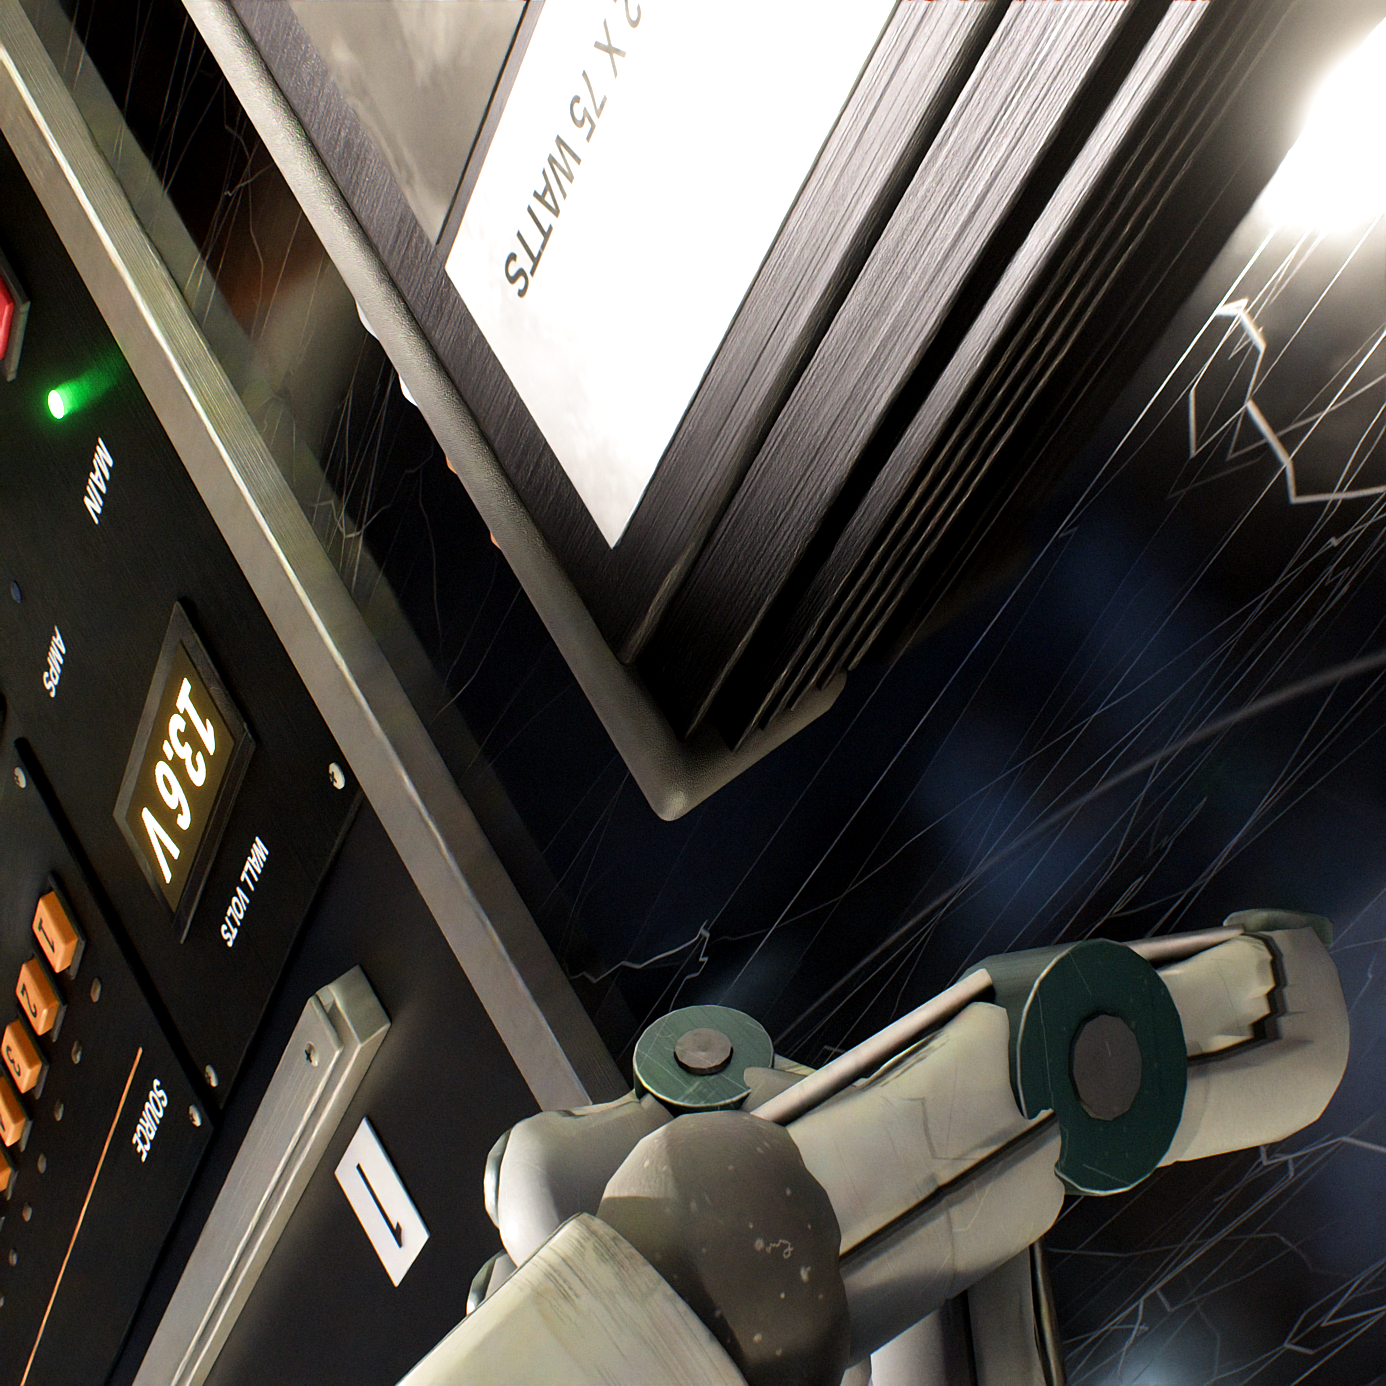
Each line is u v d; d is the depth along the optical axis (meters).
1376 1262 0.372
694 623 0.374
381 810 0.548
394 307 0.404
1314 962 0.189
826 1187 0.169
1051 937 0.406
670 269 0.343
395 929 0.586
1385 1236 0.369
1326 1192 0.375
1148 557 0.363
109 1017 0.743
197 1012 0.687
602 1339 0.157
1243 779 0.362
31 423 0.649
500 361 0.383
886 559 0.371
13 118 0.583
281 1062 0.619
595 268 0.356
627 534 0.374
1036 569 0.382
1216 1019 0.186
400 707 0.544
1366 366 0.322
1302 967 0.188
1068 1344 0.437
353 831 0.586
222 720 0.609
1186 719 0.367
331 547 0.551
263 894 0.628
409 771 0.537
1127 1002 0.180
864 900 0.442
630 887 0.500
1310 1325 0.387
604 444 0.368
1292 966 0.188
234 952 0.654
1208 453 0.348
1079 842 0.394
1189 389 0.346
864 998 0.451
